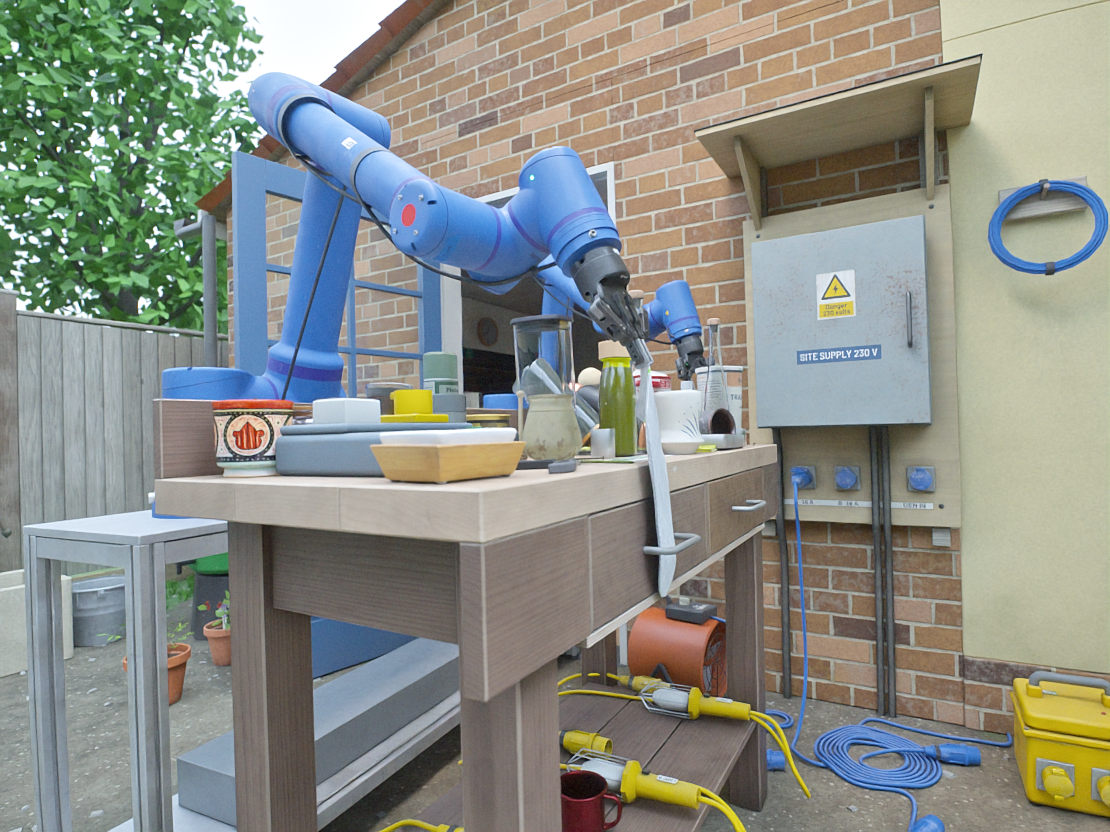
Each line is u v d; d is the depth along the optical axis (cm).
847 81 192.4
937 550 181.5
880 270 163.8
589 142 239.2
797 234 195.0
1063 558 166.3
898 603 186.9
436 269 95.6
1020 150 170.1
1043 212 165.2
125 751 176.2
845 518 188.8
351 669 236.2
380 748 145.8
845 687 194.6
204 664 244.8
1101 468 162.0
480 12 265.6
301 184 226.3
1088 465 163.4
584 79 240.0
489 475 60.3
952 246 178.8
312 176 121.8
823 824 136.5
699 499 98.5
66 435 340.1
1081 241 163.6
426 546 65.4
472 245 84.4
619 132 232.6
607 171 235.3
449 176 275.1
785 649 200.7
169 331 389.5
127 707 206.0
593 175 239.9
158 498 75.0
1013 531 172.0
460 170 271.9
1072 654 165.4
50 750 106.1
